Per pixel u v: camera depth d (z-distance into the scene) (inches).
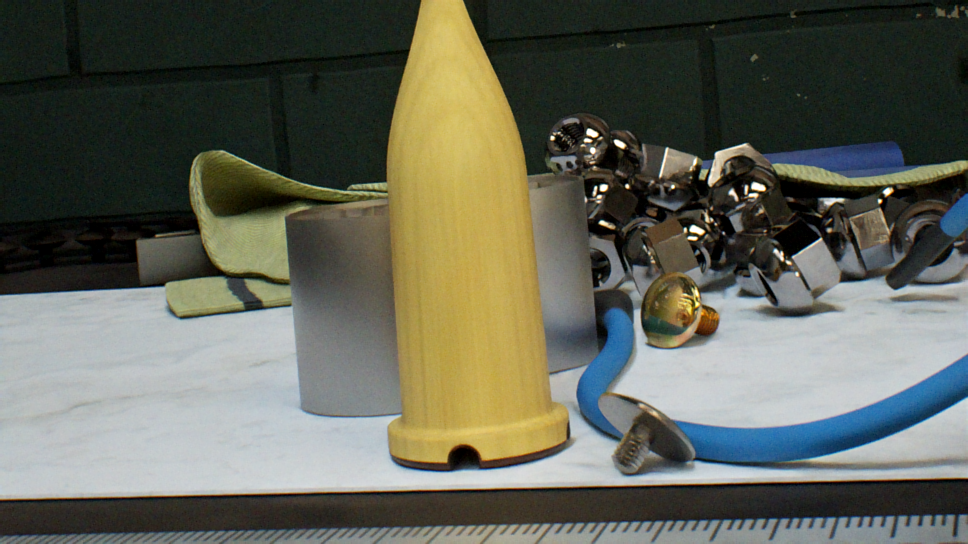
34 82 41.89
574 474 15.28
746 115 37.90
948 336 19.76
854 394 17.35
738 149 25.29
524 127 39.07
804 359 19.21
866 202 24.08
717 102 38.04
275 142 40.47
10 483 16.75
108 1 41.41
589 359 19.97
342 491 15.54
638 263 22.92
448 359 15.82
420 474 15.74
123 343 24.18
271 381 20.59
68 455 17.71
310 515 14.98
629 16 38.47
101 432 18.64
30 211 41.96
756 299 23.25
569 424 16.37
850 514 13.66
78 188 41.66
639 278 22.94
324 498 15.48
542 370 16.15
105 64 41.45
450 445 15.67
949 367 14.27
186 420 18.87
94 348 23.98
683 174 25.51
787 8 37.66
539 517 14.32
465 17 16.31
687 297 20.36
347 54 40.02
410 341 16.03
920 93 37.03
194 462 16.94
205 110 40.86
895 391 17.33
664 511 14.18
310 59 40.24
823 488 14.43
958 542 12.58
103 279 31.73
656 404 17.67
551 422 15.95
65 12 41.68
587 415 16.87
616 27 38.55
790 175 26.17
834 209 24.00
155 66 41.15
